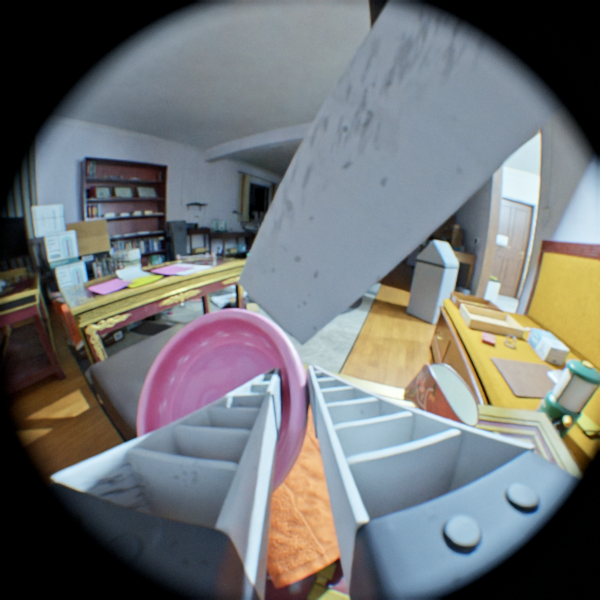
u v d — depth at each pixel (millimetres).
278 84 1755
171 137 2817
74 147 1519
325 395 71
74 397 687
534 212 2663
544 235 989
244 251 5305
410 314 2242
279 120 2737
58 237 1041
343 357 1403
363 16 751
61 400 633
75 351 940
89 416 629
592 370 213
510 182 2732
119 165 2244
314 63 1375
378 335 1743
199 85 1564
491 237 2092
